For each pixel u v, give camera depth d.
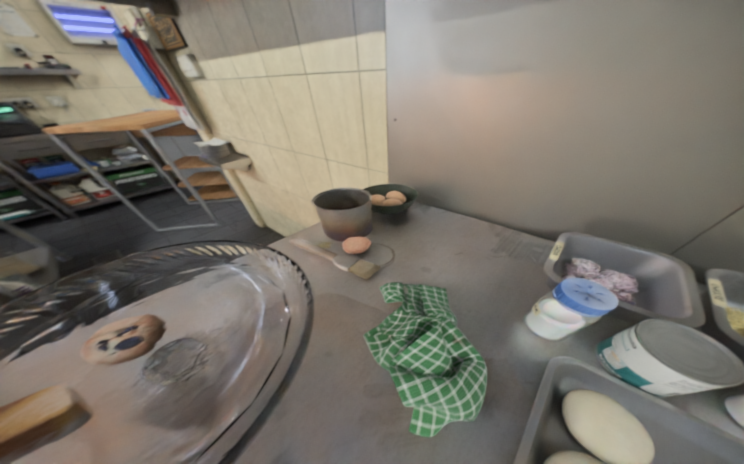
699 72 0.271
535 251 0.461
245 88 0.860
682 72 0.278
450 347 0.277
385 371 0.280
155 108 2.471
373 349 0.297
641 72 0.296
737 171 0.299
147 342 0.223
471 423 0.235
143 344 0.220
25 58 1.829
